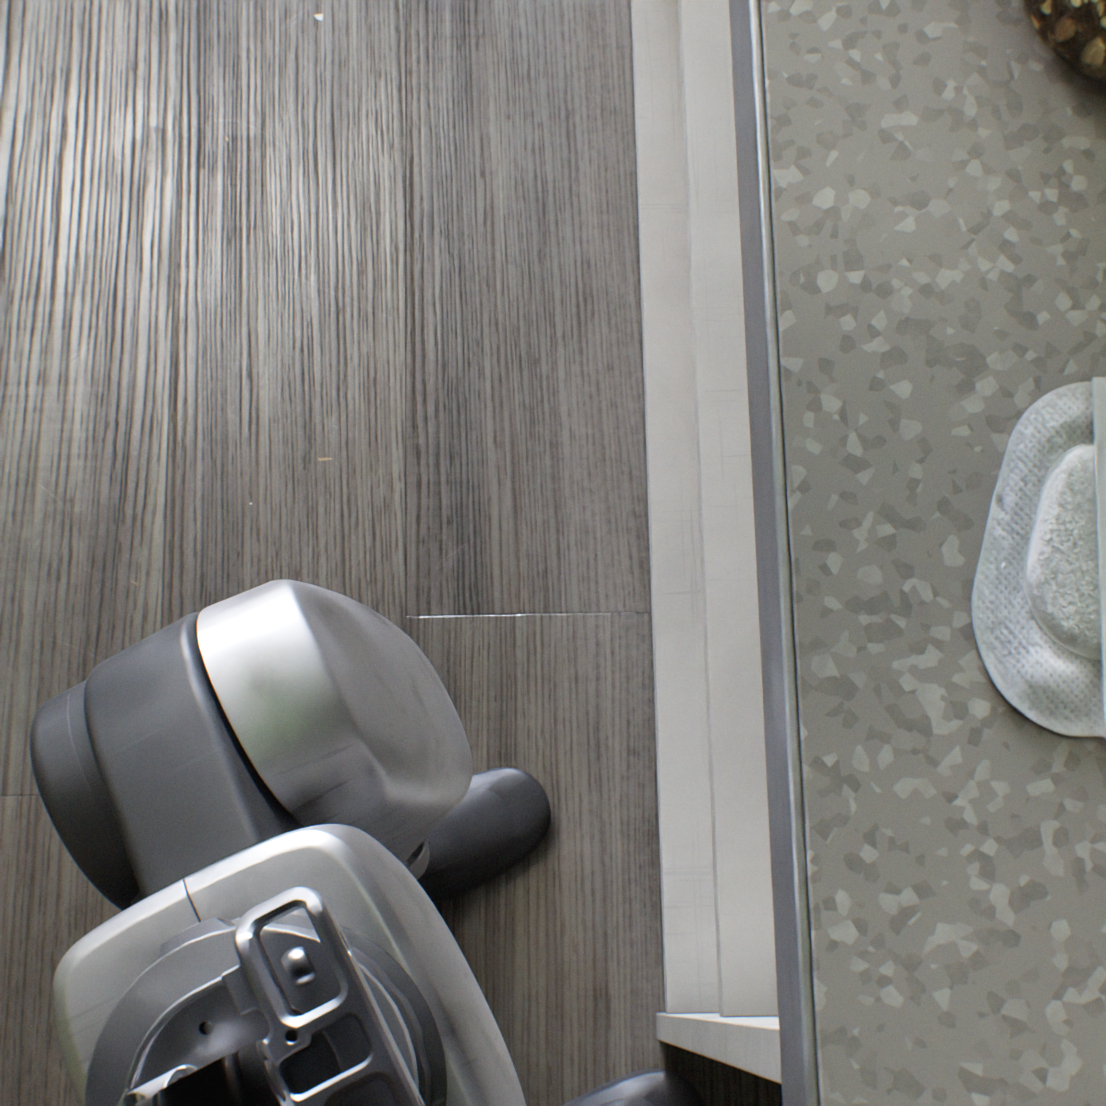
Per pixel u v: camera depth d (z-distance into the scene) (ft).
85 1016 1.616
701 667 3.843
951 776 1.219
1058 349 1.294
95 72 4.639
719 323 3.191
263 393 4.417
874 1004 1.182
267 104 4.611
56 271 4.502
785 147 1.336
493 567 4.302
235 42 4.656
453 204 4.537
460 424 4.392
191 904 1.640
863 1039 1.177
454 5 4.676
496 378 4.420
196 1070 1.355
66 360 4.443
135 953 1.629
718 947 2.942
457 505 4.341
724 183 3.258
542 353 4.435
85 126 4.601
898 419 1.282
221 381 4.426
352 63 4.638
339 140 4.584
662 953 4.074
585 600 4.279
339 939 1.434
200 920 1.646
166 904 1.640
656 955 4.073
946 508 1.265
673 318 4.041
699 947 3.698
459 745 2.275
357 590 4.291
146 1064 1.441
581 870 4.122
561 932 4.088
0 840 4.152
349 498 4.348
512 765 4.183
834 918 1.196
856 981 1.186
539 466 4.363
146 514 4.343
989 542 1.255
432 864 3.963
